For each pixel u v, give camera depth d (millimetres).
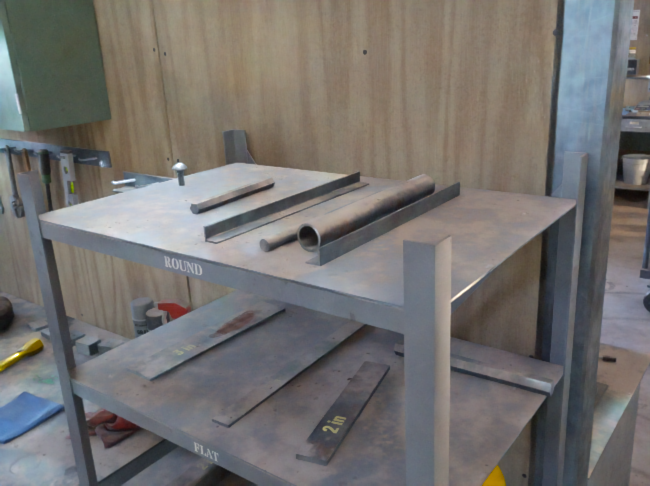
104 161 1920
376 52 1276
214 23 1511
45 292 1201
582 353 1197
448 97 1211
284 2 1375
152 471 1470
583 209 1100
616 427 1667
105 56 1787
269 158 1528
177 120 1685
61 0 1676
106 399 1187
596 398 1652
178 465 1485
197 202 1131
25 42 1618
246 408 1104
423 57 1219
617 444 1716
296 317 1458
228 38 1498
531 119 1130
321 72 1369
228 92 1547
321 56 1357
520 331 1261
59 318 1245
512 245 892
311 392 1154
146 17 1644
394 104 1285
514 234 937
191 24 1557
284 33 1398
